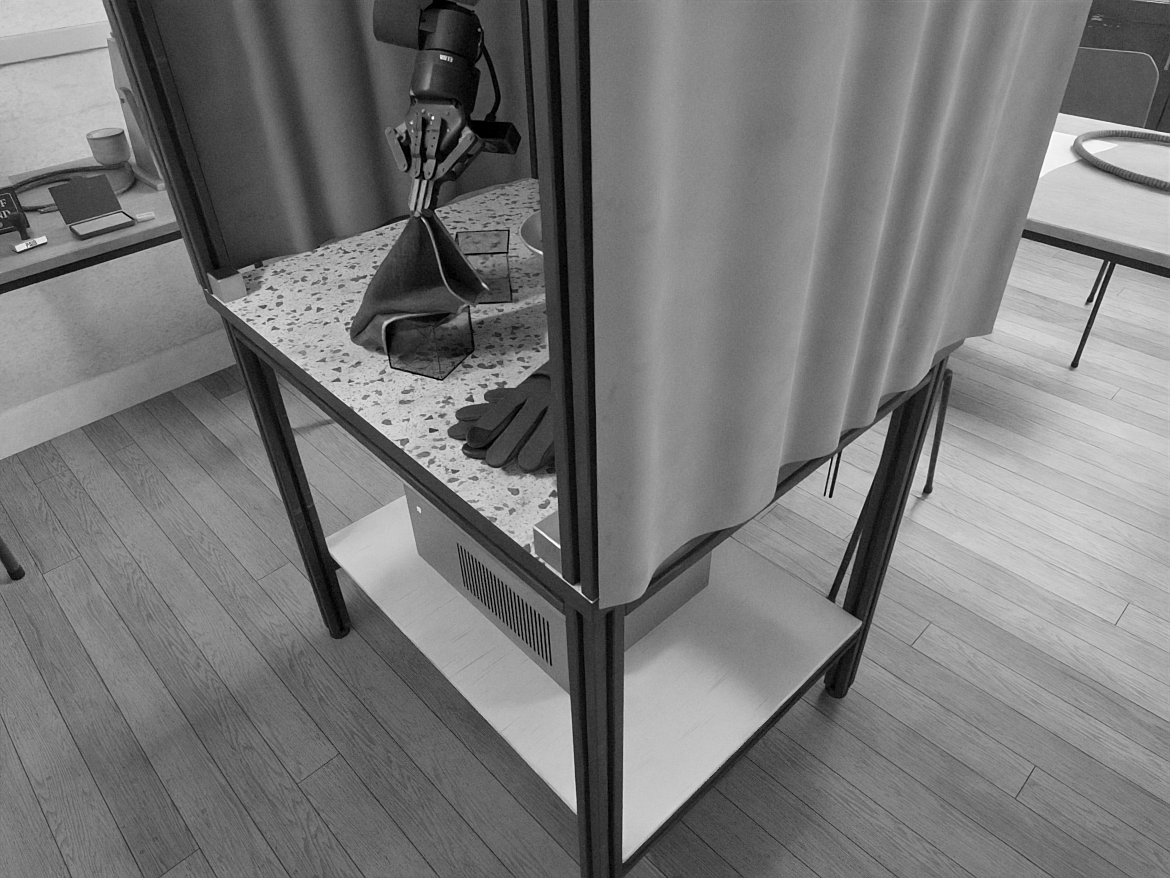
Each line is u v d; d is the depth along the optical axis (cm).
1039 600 168.2
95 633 166.8
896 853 127.4
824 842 129.1
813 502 194.3
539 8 42.7
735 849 128.6
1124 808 132.2
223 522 193.4
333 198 128.7
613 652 77.4
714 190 53.9
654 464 62.4
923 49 63.7
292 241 126.0
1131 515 188.0
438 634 135.6
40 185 182.7
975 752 141.0
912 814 132.4
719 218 55.5
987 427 216.7
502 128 95.1
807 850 128.2
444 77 88.1
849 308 73.0
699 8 45.6
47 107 191.0
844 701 150.0
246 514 195.5
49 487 205.4
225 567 181.3
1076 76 242.3
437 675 156.7
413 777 139.8
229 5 105.8
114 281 218.2
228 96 111.5
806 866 126.2
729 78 49.9
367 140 127.7
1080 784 135.7
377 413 91.5
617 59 42.2
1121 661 155.4
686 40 45.9
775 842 129.3
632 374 54.5
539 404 87.2
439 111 90.7
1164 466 202.0
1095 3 307.9
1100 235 141.9
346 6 116.7
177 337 237.1
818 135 56.5
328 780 139.6
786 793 135.9
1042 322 261.4
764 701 123.7
